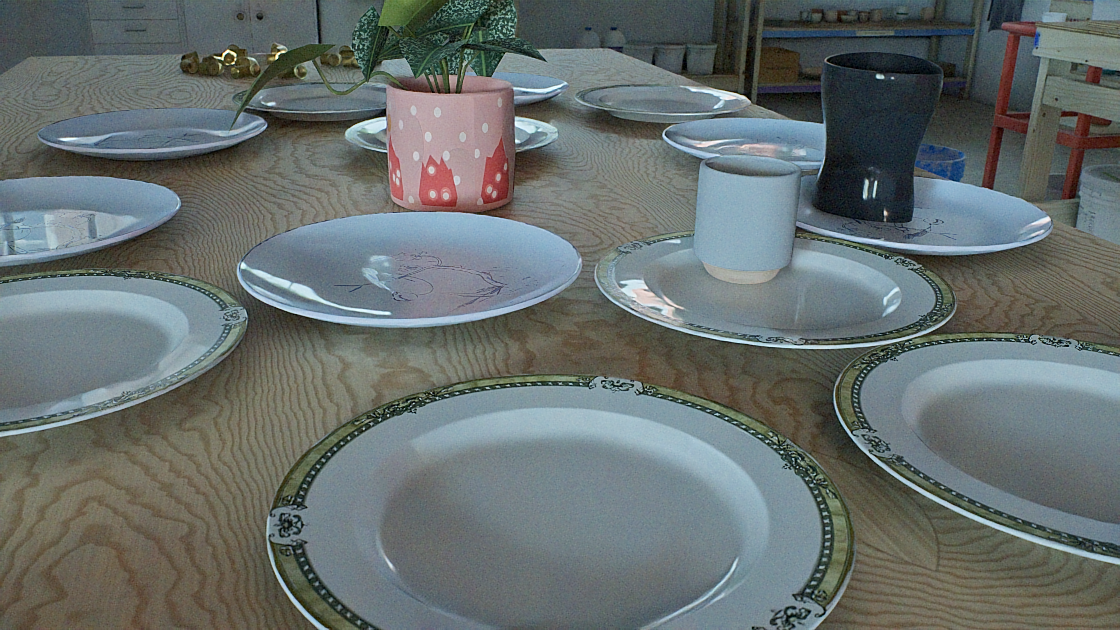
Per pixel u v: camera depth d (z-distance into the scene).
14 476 0.526
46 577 0.447
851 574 0.460
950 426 0.582
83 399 0.564
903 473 0.501
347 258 0.844
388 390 0.629
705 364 0.675
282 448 0.558
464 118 0.965
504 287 0.786
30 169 1.142
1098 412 0.603
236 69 1.802
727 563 0.453
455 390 0.579
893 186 0.965
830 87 0.954
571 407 0.569
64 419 0.536
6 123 1.383
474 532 0.473
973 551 0.478
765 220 0.769
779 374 0.662
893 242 0.854
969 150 5.711
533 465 0.532
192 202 1.026
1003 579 0.458
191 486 0.520
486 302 0.754
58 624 0.418
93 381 0.616
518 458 0.538
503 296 0.766
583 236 0.941
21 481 0.521
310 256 0.835
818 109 6.880
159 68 1.891
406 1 0.939
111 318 0.712
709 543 0.468
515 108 1.566
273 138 1.324
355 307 0.740
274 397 0.617
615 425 0.560
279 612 0.427
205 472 0.533
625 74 1.932
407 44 0.943
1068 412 0.602
